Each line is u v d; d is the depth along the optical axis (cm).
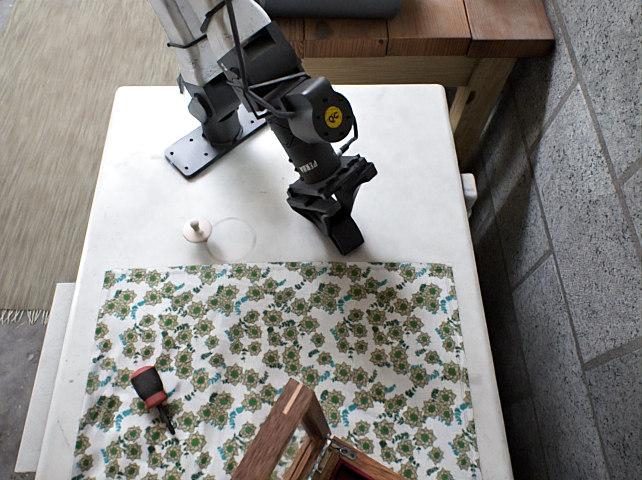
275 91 61.3
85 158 185.5
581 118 85.0
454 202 79.9
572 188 88.2
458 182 81.9
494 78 105.6
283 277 73.7
